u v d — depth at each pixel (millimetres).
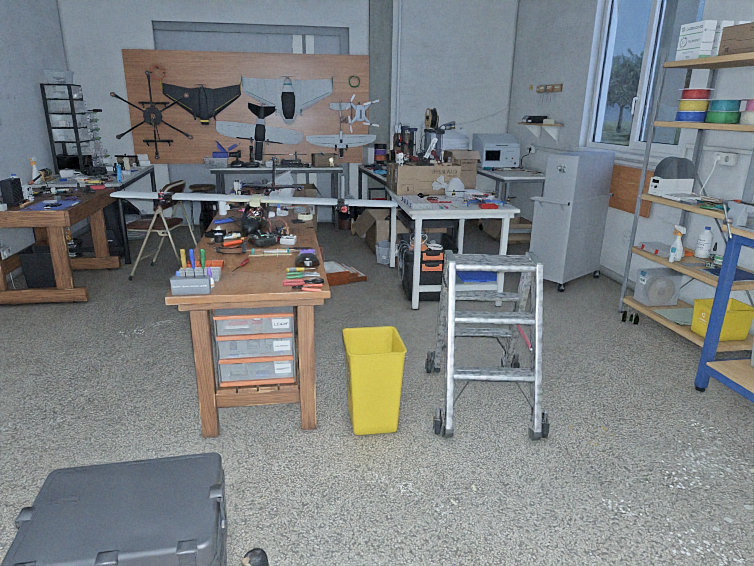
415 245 3804
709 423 2571
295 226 3302
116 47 5890
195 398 2734
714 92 3543
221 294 2103
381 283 4548
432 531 1896
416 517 1959
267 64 6142
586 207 4304
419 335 3522
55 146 5497
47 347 3283
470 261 2471
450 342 2395
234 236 2969
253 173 6053
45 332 3497
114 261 4797
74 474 1688
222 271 2393
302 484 2123
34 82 5086
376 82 6396
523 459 2290
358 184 6580
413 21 6273
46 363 3082
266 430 2472
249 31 6076
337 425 2518
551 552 1812
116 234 5079
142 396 2747
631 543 1854
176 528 1493
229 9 5942
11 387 2818
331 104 6373
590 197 4308
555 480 2163
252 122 6315
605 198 4477
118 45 5887
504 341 3447
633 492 2101
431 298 4133
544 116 5744
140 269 4851
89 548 1423
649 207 4179
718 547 1841
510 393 2819
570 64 5296
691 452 2351
